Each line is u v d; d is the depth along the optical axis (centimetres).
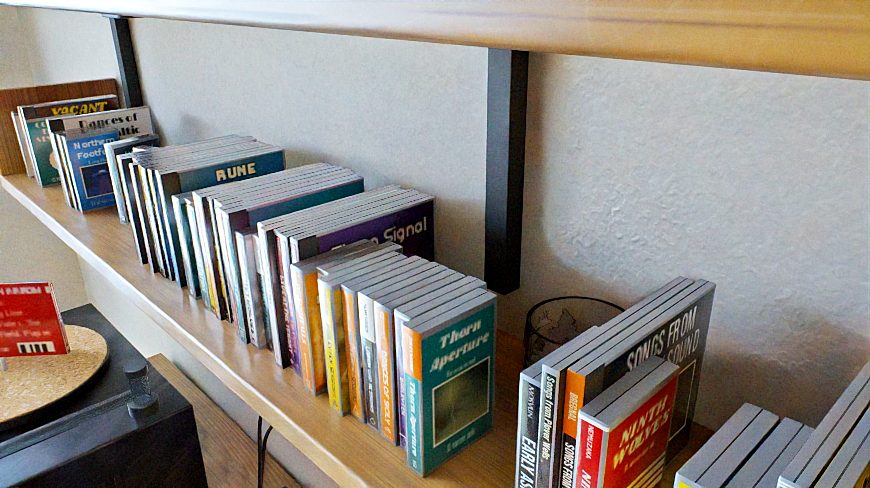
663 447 35.9
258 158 70.8
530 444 35.0
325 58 68.5
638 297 48.0
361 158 68.8
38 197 97.9
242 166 69.7
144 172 66.1
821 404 40.3
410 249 55.9
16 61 157.2
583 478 32.1
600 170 47.4
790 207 38.5
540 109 49.9
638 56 6.3
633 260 47.5
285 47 73.6
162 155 70.8
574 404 31.8
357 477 42.4
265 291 54.0
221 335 59.3
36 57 153.0
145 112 98.1
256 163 70.8
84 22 121.3
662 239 45.3
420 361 38.6
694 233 43.4
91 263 79.1
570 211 50.5
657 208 44.9
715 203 41.7
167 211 65.3
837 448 26.1
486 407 44.9
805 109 36.4
